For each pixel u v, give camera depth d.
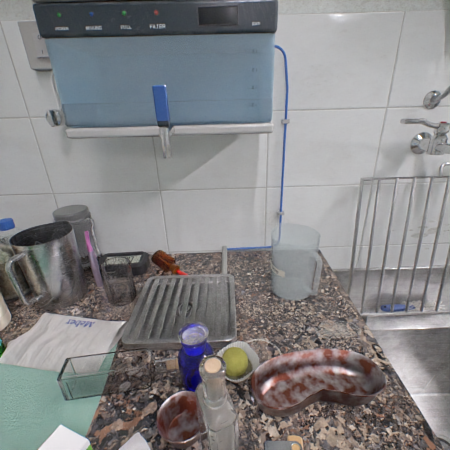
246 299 0.656
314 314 0.605
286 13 0.625
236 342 0.512
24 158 0.740
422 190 0.803
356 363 0.467
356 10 0.626
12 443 0.387
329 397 0.418
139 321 0.569
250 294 0.672
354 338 0.542
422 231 0.790
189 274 0.756
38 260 0.577
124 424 0.408
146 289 0.663
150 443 0.384
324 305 0.630
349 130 0.729
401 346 0.903
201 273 0.759
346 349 0.519
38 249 0.568
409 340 0.895
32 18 0.619
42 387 0.463
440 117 0.720
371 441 0.380
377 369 0.440
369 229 0.852
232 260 0.816
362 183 0.743
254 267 0.780
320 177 0.780
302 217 0.830
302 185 0.789
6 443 0.387
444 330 0.882
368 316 0.929
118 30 0.441
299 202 0.810
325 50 0.652
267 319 0.595
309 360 0.476
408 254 0.893
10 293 0.656
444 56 0.663
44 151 0.733
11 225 0.686
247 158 0.753
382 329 0.876
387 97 0.697
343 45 0.649
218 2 0.429
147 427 0.403
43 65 0.622
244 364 0.465
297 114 0.709
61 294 0.627
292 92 0.687
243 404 0.430
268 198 0.802
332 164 0.765
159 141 0.729
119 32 0.442
